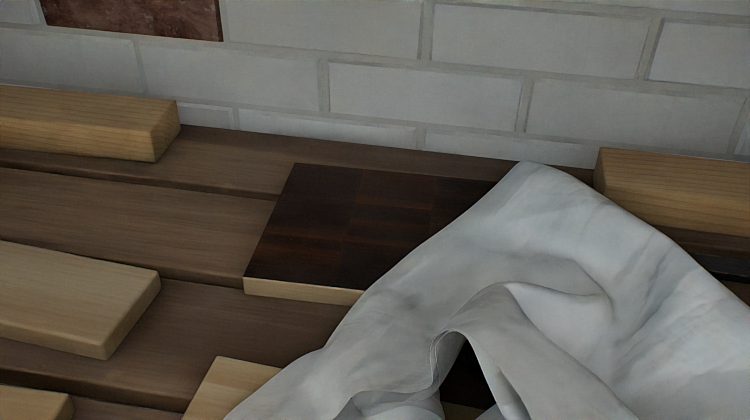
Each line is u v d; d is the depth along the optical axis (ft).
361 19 2.306
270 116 2.605
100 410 1.447
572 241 1.750
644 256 1.620
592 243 1.712
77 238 1.915
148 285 1.679
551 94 2.343
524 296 1.409
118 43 2.537
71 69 2.645
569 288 1.614
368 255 1.781
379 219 1.910
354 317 1.566
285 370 1.454
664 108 2.298
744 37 2.114
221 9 2.398
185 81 2.581
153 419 1.431
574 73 2.283
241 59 2.482
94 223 1.973
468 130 2.506
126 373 1.529
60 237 1.918
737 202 1.914
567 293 1.485
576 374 1.208
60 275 1.693
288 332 1.640
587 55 2.239
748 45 2.126
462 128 2.505
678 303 1.475
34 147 2.273
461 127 2.504
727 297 1.445
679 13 2.123
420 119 2.494
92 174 2.208
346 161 2.272
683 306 1.465
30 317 1.575
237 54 2.475
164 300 1.721
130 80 2.625
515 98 2.376
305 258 1.767
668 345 1.448
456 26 2.260
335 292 1.688
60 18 2.520
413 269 1.727
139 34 2.518
